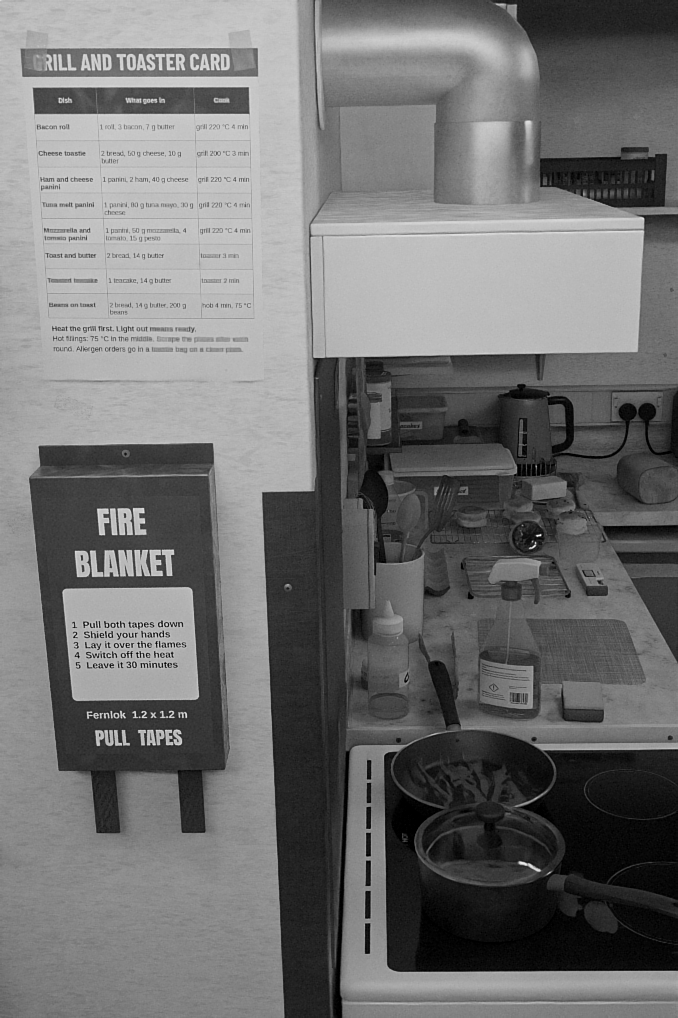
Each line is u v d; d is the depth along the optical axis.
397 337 1.221
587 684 2.095
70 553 1.188
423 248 1.194
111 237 1.141
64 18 1.087
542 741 2.018
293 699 1.276
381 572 2.293
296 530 1.222
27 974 1.388
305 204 1.145
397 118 2.263
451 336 1.219
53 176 1.126
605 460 3.579
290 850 1.330
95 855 1.339
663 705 2.080
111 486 1.167
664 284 3.529
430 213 1.292
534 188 1.432
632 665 2.230
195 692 1.229
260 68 1.096
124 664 1.221
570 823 1.778
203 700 1.231
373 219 1.228
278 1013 1.396
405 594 2.309
